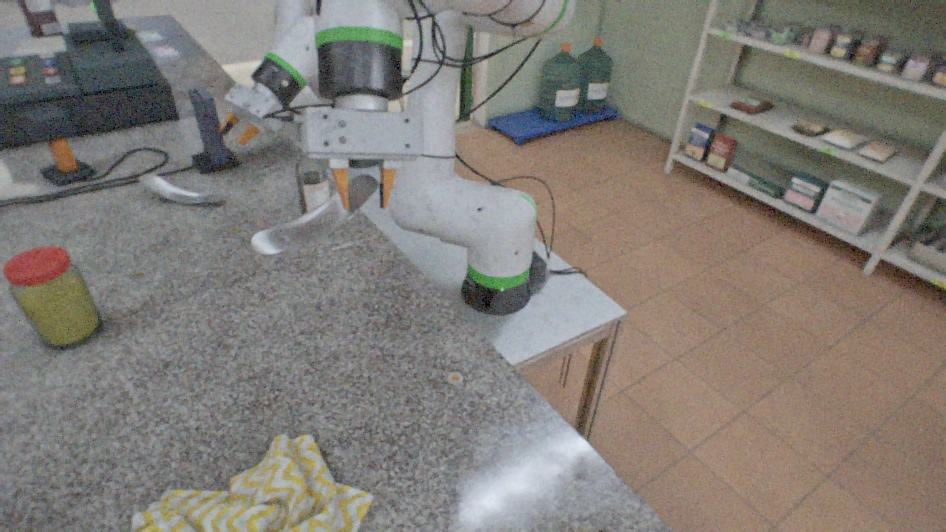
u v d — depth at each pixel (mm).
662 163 3537
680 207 3091
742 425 1898
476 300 1164
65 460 682
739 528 1602
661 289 2488
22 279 750
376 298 952
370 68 617
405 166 1086
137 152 1360
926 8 2472
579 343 1153
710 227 2933
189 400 763
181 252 1036
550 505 660
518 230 1056
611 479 691
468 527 634
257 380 796
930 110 2574
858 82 2779
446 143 1087
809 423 1917
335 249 1065
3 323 868
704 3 3313
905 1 2526
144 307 911
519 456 712
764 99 2990
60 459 683
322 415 752
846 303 2460
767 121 2839
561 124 3811
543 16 844
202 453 698
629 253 2707
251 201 1195
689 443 1831
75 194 1187
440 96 1055
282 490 621
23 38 2077
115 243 1051
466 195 1074
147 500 645
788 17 2954
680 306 2397
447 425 746
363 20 608
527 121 3830
